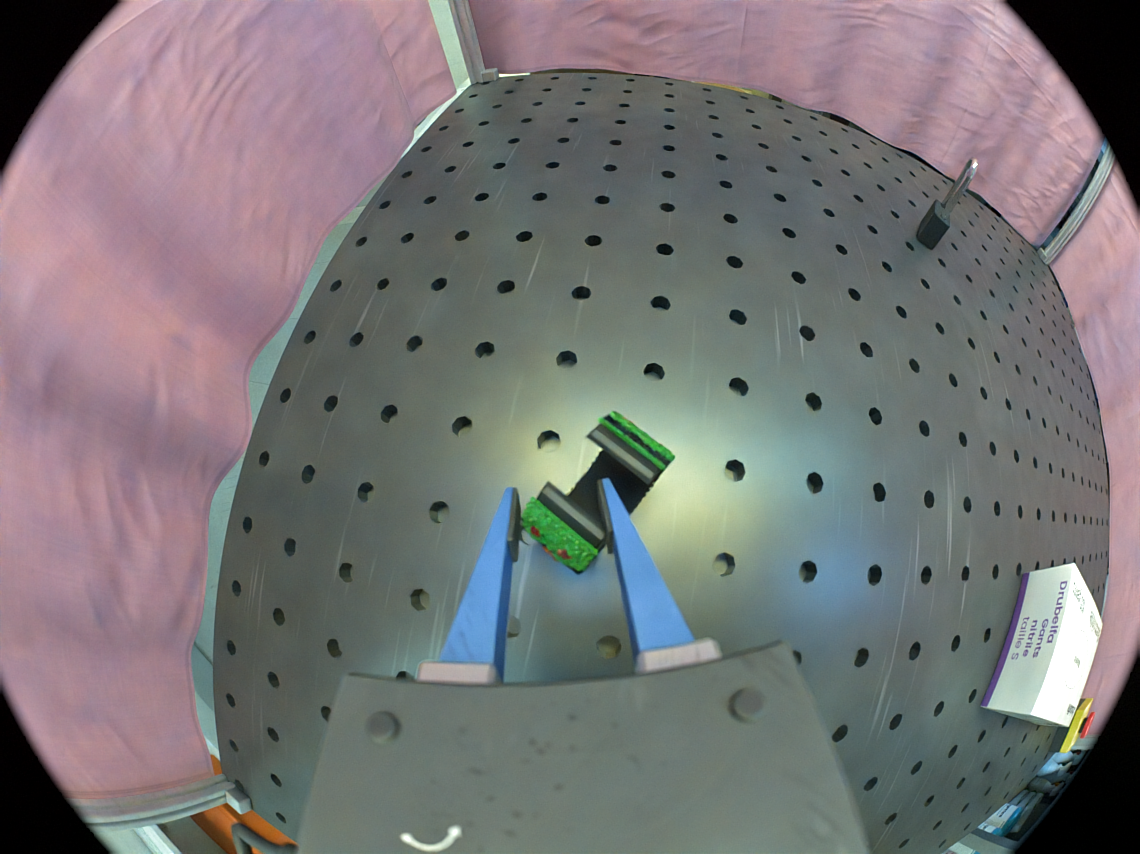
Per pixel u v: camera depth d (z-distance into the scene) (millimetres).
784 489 190
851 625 159
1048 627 74
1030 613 103
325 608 191
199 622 188
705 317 229
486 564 119
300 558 202
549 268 252
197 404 182
